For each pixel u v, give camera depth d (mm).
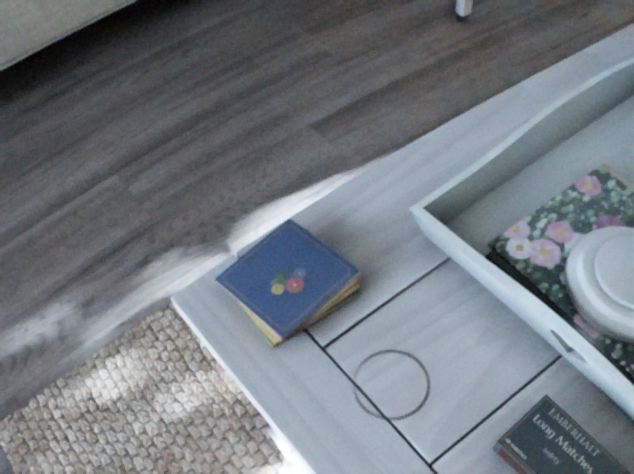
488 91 1335
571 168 602
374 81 1344
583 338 477
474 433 510
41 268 1163
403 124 1292
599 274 500
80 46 1414
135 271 1156
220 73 1360
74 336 1107
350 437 509
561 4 1472
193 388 1057
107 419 1037
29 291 1144
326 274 539
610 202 559
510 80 1351
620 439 510
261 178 1236
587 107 605
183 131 1290
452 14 1444
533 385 526
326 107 1311
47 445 1019
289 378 526
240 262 543
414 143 621
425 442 508
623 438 510
